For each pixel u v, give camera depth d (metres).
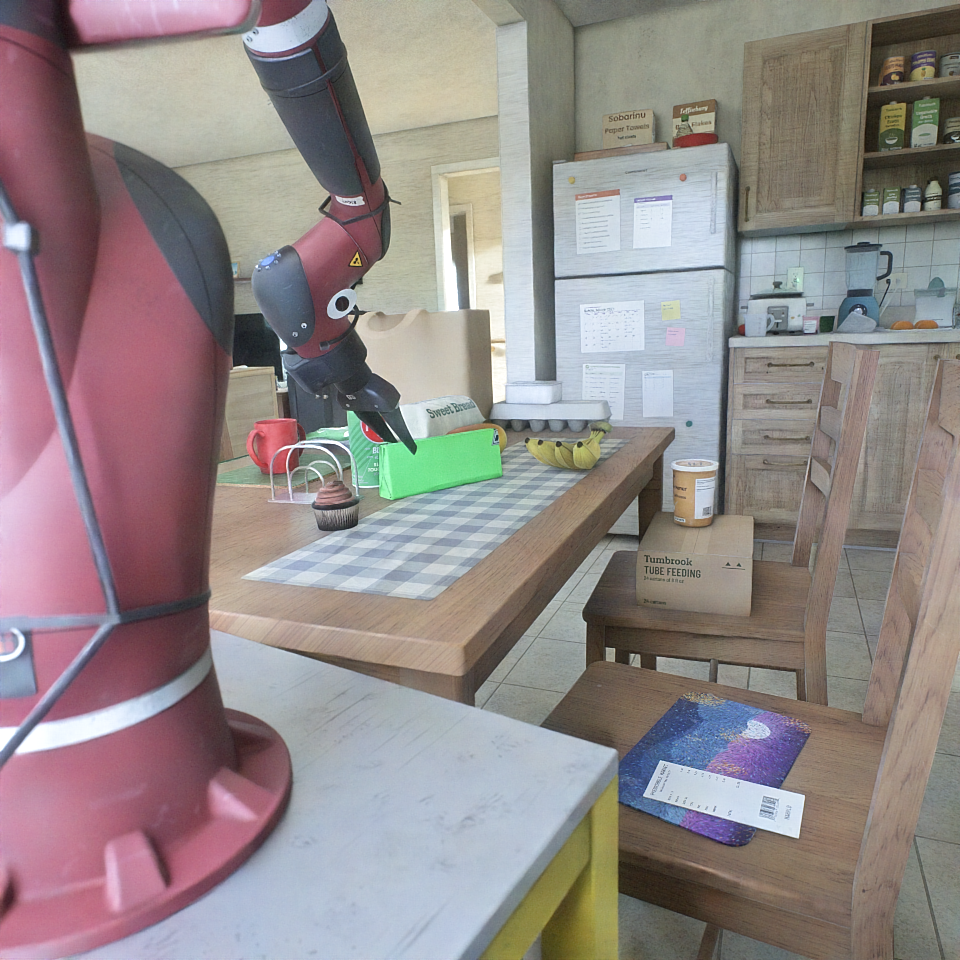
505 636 0.832
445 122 5.219
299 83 0.718
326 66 0.720
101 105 4.517
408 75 4.215
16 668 0.323
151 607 0.347
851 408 1.194
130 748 0.350
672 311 3.067
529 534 0.929
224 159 6.015
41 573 0.323
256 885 0.354
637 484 1.561
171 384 0.356
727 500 3.258
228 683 0.561
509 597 0.721
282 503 1.156
